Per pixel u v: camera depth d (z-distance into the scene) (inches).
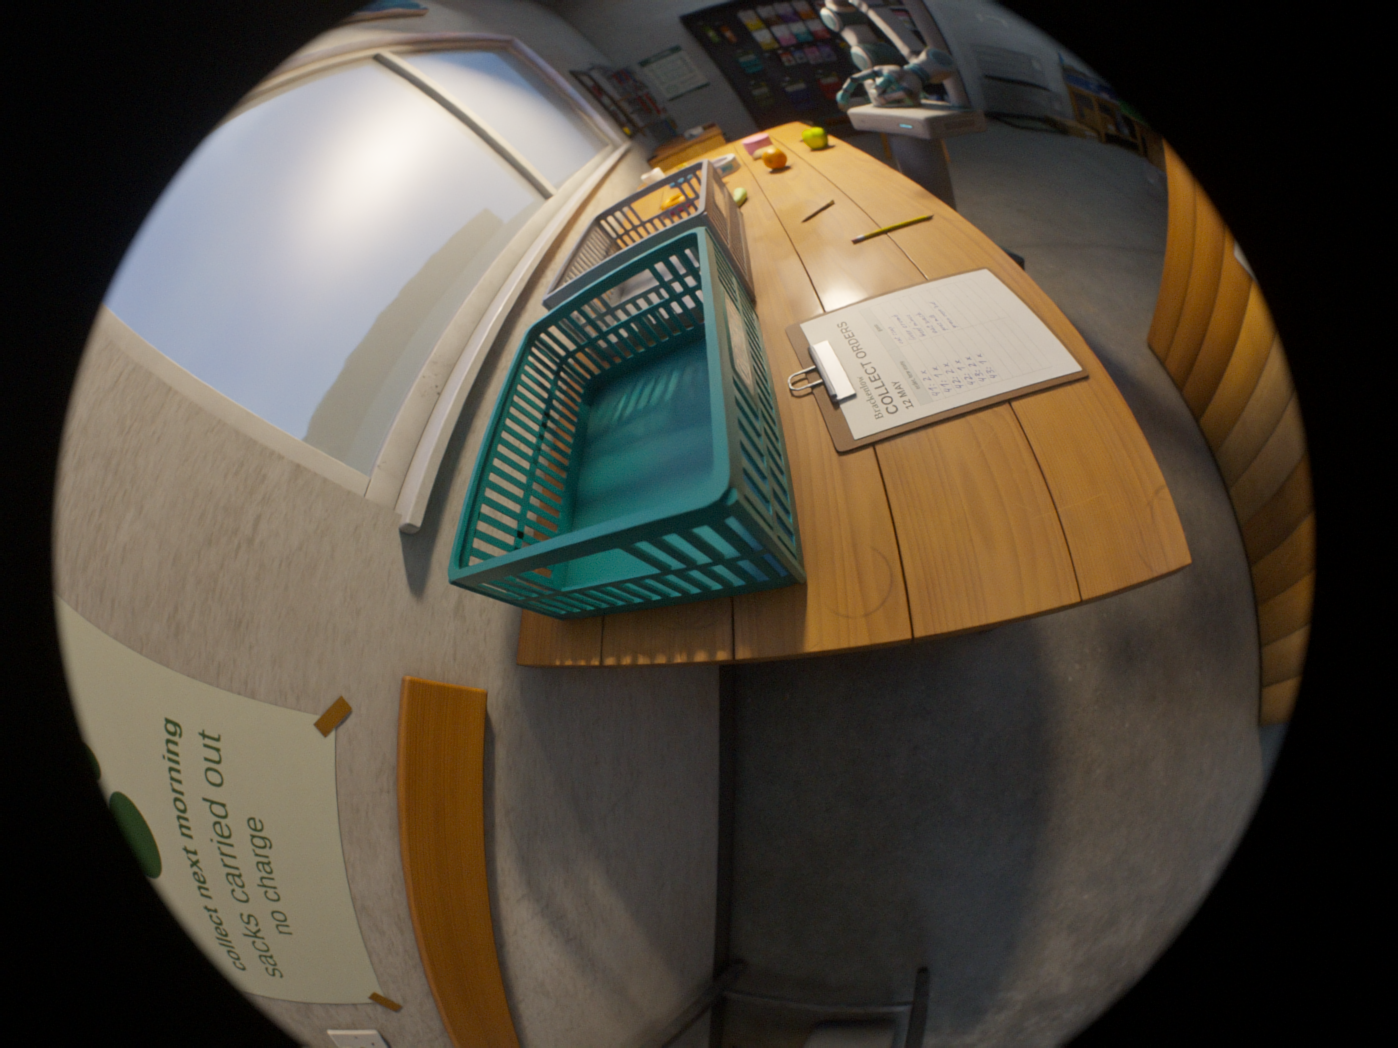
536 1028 9.63
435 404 20.23
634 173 52.97
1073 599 8.24
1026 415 10.71
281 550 10.26
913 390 13.50
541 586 13.74
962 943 18.38
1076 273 33.02
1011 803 24.14
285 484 10.60
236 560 8.22
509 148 26.00
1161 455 22.39
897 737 33.82
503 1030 7.61
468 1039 5.54
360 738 11.66
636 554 10.96
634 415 21.48
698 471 17.56
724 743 40.05
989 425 11.51
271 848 5.51
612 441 21.60
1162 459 22.24
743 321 15.04
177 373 5.01
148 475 3.91
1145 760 15.33
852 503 13.59
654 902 24.08
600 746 24.70
